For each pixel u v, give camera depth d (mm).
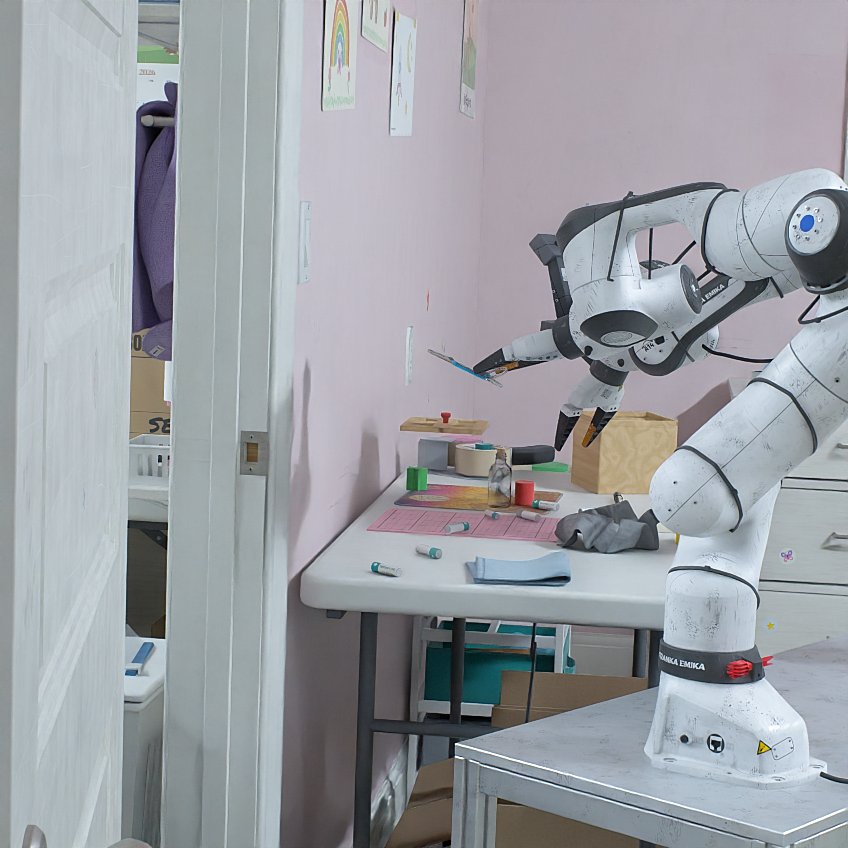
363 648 2939
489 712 4152
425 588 2796
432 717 4315
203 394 2645
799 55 5127
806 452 2377
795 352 2350
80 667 1321
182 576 2676
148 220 2888
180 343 2642
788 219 2347
